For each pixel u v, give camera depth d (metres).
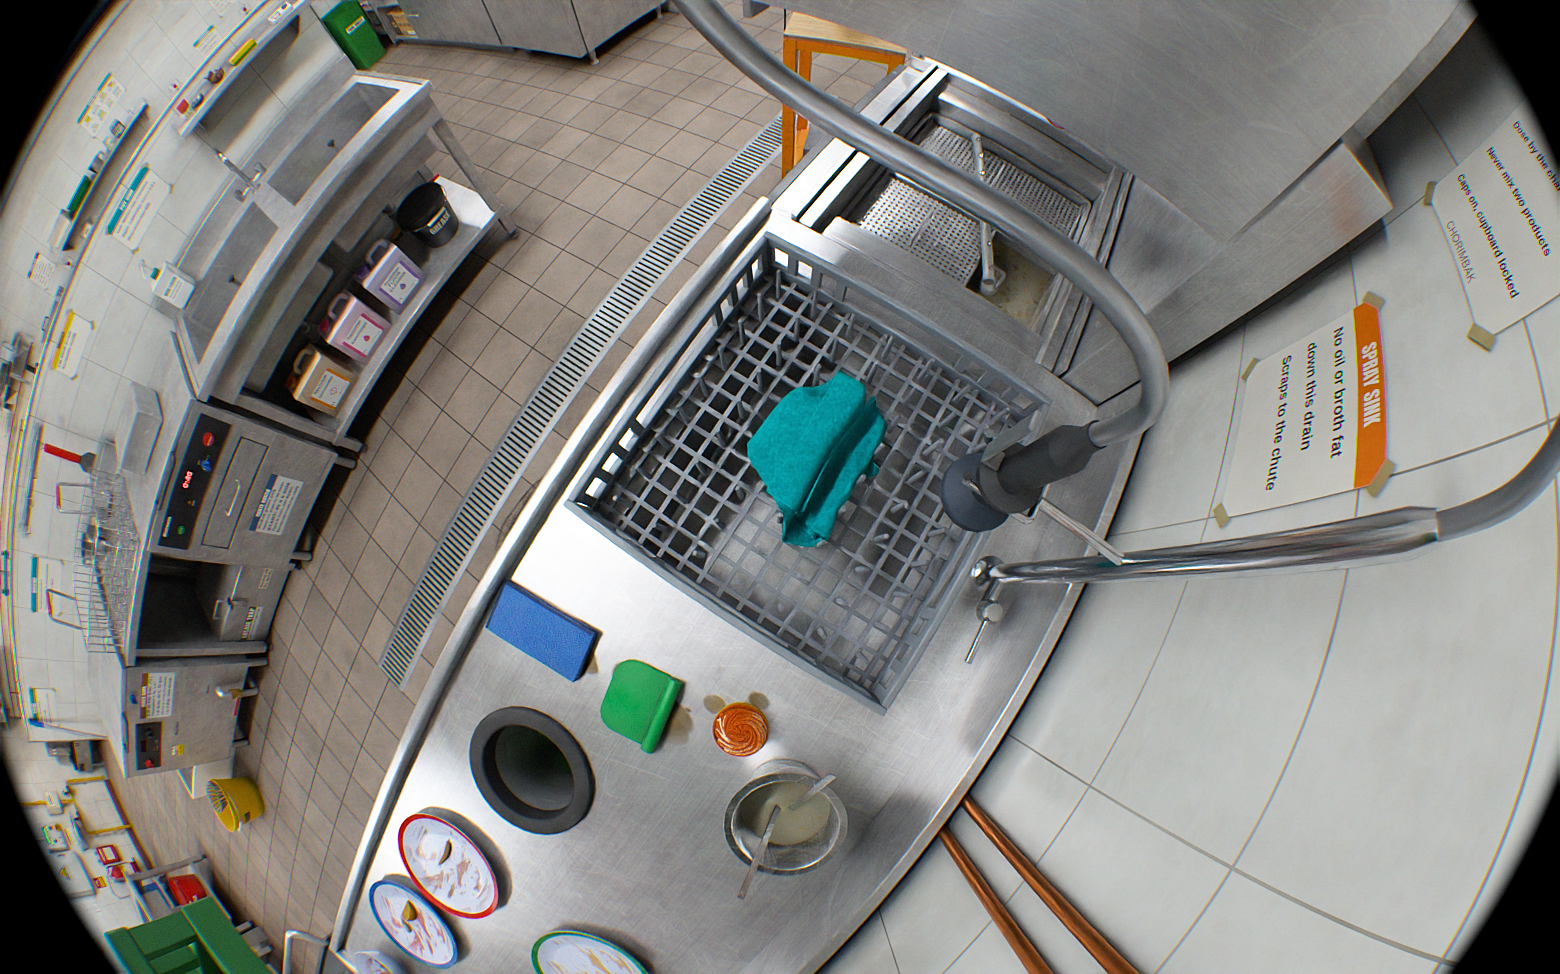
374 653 1.488
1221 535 0.382
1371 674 0.148
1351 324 0.260
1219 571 0.262
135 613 0.647
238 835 1.181
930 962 0.350
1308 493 0.277
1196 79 0.252
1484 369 0.090
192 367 0.803
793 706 0.681
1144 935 0.189
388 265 1.368
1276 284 0.355
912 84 0.916
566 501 0.636
